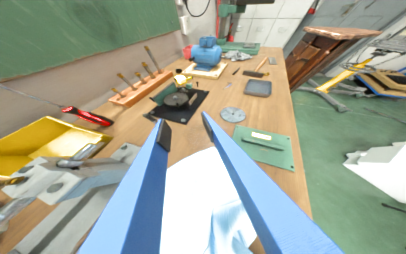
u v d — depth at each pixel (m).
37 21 0.188
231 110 0.307
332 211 0.672
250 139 0.229
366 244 0.579
